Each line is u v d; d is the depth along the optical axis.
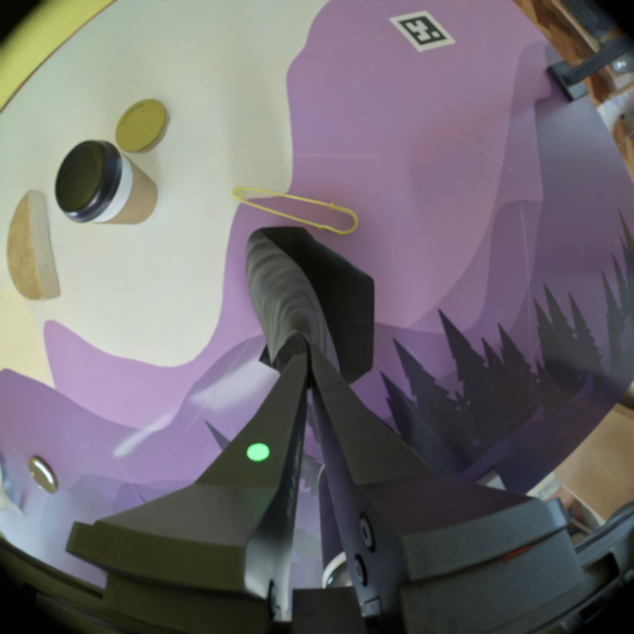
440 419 0.302
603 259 0.290
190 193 0.269
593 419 0.316
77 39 0.231
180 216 0.271
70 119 0.249
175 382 0.288
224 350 0.286
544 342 0.298
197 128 0.261
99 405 0.288
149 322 0.281
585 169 0.277
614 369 0.309
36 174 0.255
